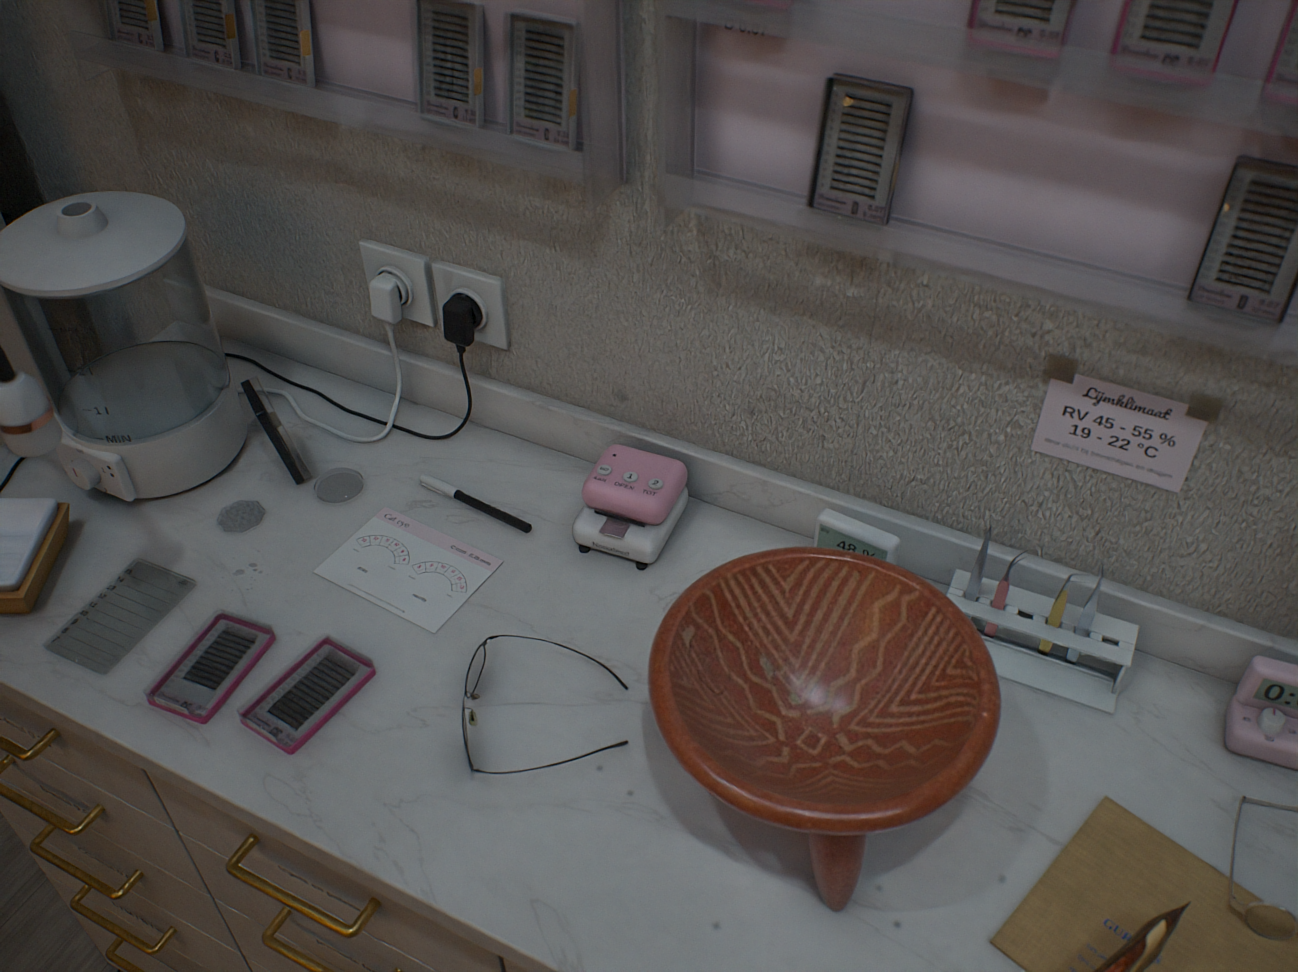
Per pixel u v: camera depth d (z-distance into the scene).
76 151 1.331
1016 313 0.906
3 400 0.882
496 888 0.875
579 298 1.110
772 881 0.879
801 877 0.881
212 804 0.956
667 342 1.093
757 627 0.940
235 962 1.296
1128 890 0.868
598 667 1.029
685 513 1.172
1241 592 0.969
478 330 1.190
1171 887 0.869
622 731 0.979
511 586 1.099
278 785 0.941
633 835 0.907
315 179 1.177
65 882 1.448
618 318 1.103
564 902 0.867
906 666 0.914
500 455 1.237
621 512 1.108
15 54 1.274
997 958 0.834
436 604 1.081
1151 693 1.006
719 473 1.146
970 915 0.858
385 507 1.177
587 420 1.188
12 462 1.230
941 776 0.787
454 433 1.251
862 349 0.995
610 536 1.107
